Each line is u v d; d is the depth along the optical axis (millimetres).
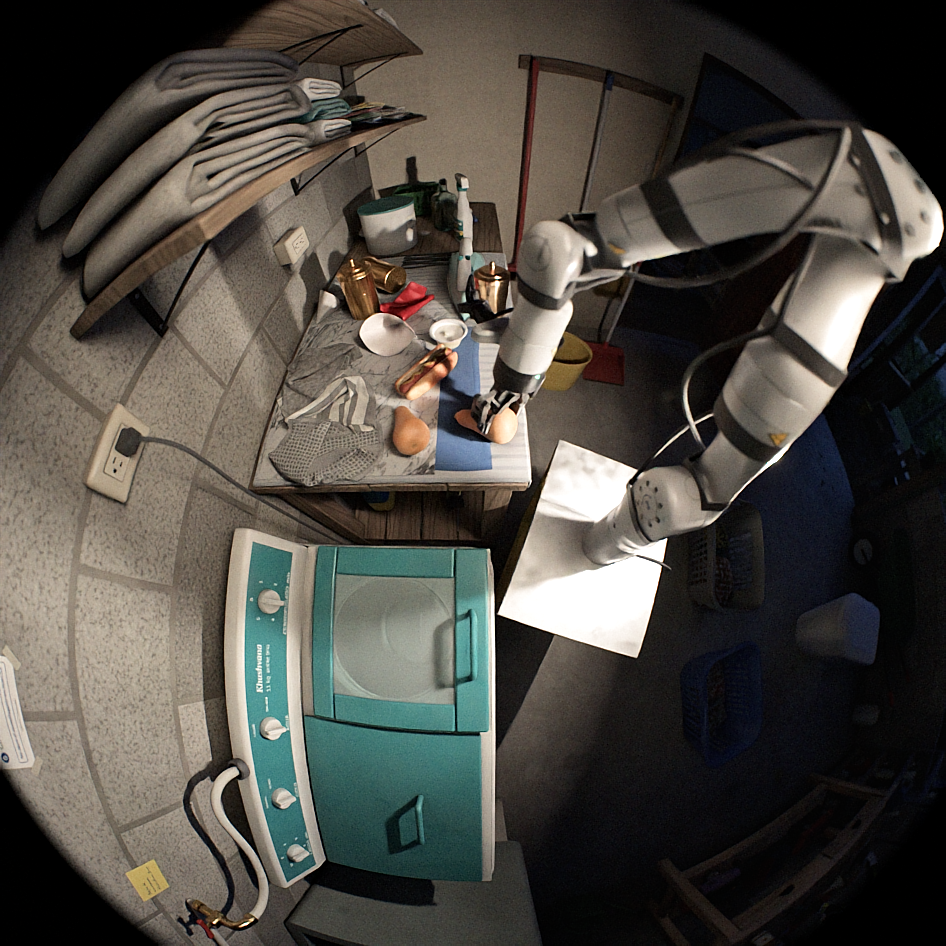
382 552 564
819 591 1269
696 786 941
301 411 566
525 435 593
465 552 566
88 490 184
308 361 630
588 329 1895
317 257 708
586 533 619
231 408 495
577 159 810
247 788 286
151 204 71
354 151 656
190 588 382
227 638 380
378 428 591
